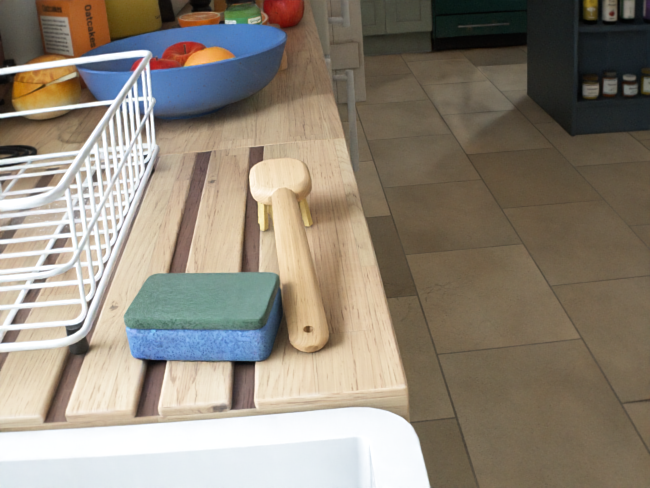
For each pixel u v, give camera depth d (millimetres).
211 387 500
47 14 1252
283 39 1021
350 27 4156
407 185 3225
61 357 544
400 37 5295
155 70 925
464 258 2622
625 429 1786
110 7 1561
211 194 792
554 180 3158
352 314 566
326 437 463
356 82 4284
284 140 924
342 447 466
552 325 2216
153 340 523
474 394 1969
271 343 528
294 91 1116
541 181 3158
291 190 674
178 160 893
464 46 5326
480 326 2246
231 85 966
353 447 466
